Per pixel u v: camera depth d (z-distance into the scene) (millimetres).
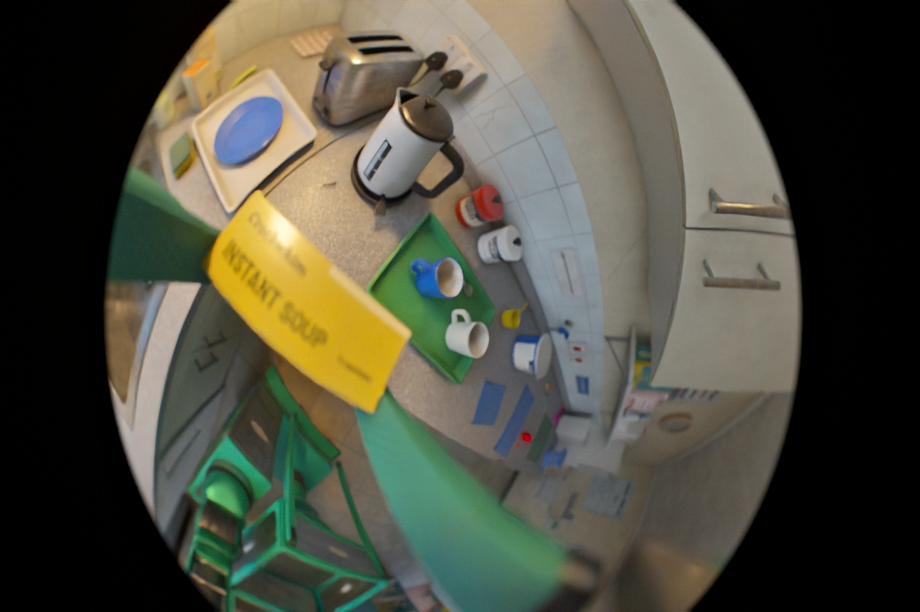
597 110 211
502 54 218
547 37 131
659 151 99
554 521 1695
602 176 326
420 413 501
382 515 1226
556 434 1394
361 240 390
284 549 119
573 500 1794
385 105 350
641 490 1105
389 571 1136
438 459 51
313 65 180
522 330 833
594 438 1239
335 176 328
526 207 555
